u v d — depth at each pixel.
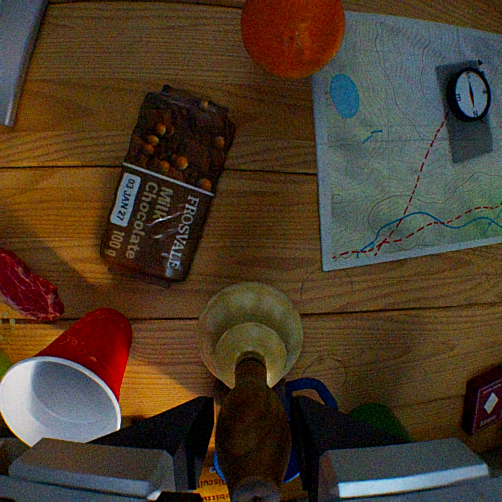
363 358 0.323
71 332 0.201
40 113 0.215
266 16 0.167
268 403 0.094
